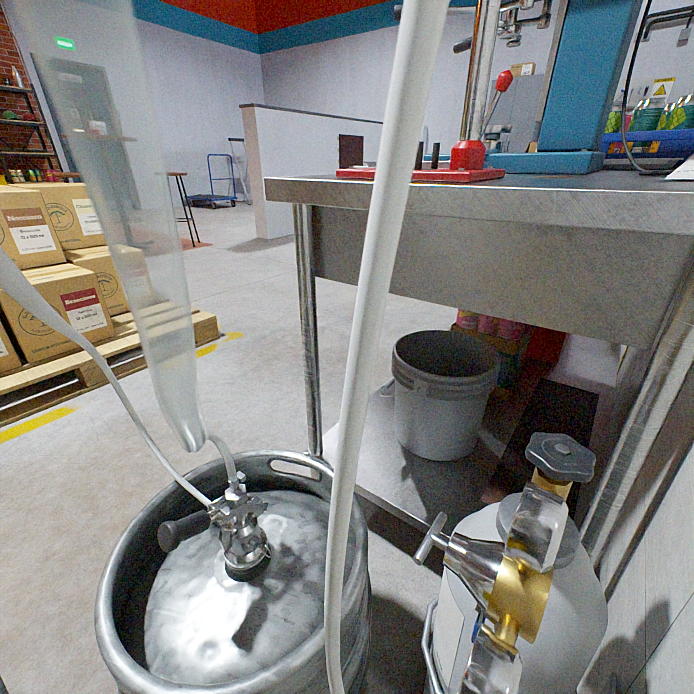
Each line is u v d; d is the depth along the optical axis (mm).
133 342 1669
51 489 1109
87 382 1549
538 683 381
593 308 492
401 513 812
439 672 502
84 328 1615
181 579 541
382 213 97
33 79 5380
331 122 4885
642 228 381
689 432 494
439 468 914
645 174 663
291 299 2599
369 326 114
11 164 5414
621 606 546
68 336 315
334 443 993
